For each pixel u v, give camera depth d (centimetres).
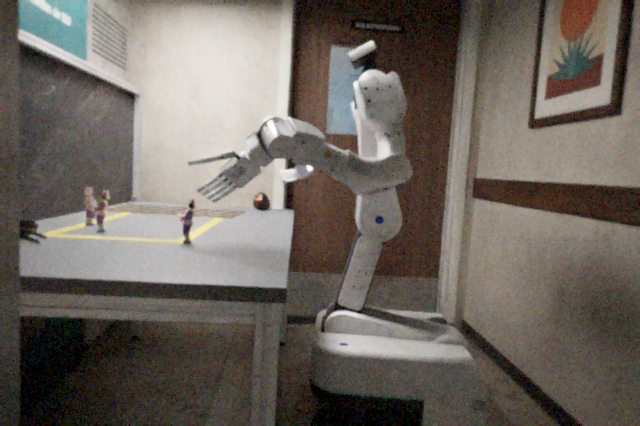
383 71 294.3
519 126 240.1
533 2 232.3
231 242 137.6
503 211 253.1
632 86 160.5
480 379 153.8
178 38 274.5
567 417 185.1
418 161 301.1
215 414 183.2
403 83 295.8
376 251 171.4
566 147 197.6
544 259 210.0
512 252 240.5
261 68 278.9
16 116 30.8
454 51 295.7
